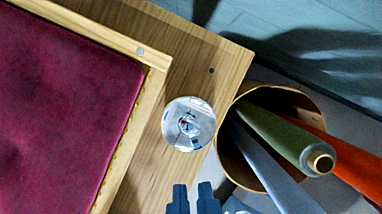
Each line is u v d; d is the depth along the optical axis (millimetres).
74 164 339
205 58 387
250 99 1202
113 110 330
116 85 326
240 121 1221
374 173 411
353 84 785
